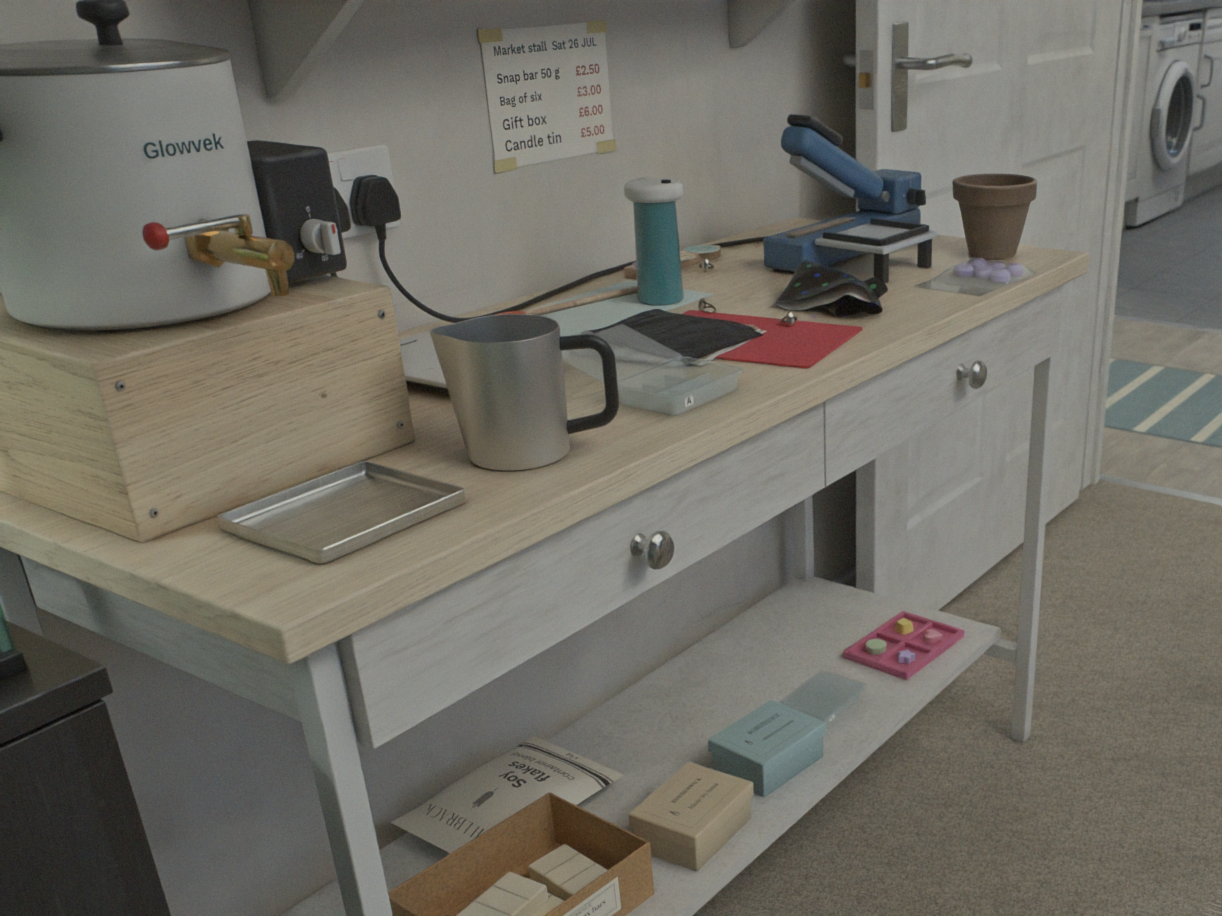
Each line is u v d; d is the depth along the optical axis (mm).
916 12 1982
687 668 2018
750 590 2259
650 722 1880
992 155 2301
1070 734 2190
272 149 1061
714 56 1845
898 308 1563
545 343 1062
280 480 1051
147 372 937
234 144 984
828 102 2104
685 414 1222
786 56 1983
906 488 2333
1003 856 1902
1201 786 2056
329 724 932
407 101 1437
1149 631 2511
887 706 1917
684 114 1822
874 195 1811
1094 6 2511
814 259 1709
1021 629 2081
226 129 973
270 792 1508
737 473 1260
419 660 973
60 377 933
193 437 979
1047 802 2019
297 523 994
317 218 1081
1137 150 5639
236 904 1506
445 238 1526
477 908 1449
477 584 1004
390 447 1136
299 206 1065
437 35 1449
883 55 1935
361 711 945
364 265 1442
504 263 1611
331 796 960
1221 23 6125
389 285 1476
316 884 1599
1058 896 1823
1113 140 2791
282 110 1316
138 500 955
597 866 1549
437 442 1157
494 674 1044
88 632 1278
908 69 1968
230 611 874
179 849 1424
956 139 2179
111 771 914
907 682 1978
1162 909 1798
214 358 978
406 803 1694
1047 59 2393
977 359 1641
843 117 2149
